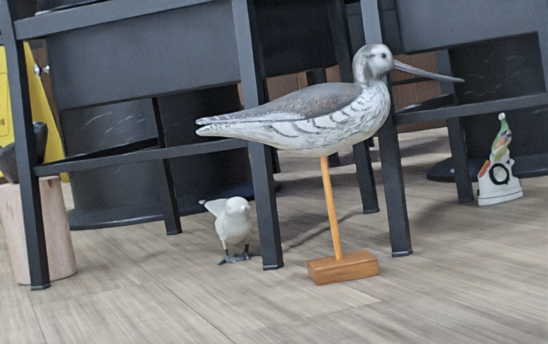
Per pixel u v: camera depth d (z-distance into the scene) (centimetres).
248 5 158.7
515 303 114.2
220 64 169.0
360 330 114.0
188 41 170.5
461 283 128.1
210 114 250.9
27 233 174.1
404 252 151.0
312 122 139.9
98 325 138.8
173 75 172.3
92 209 252.7
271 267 157.6
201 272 165.6
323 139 140.6
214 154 251.1
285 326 121.5
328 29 193.4
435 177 228.2
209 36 169.1
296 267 156.6
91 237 231.2
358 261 141.2
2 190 180.1
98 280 173.9
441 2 156.3
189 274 165.6
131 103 244.9
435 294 124.7
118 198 248.1
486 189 184.4
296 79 389.7
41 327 143.4
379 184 240.3
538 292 117.3
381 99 141.7
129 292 158.7
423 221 178.9
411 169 259.7
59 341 132.9
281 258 158.9
